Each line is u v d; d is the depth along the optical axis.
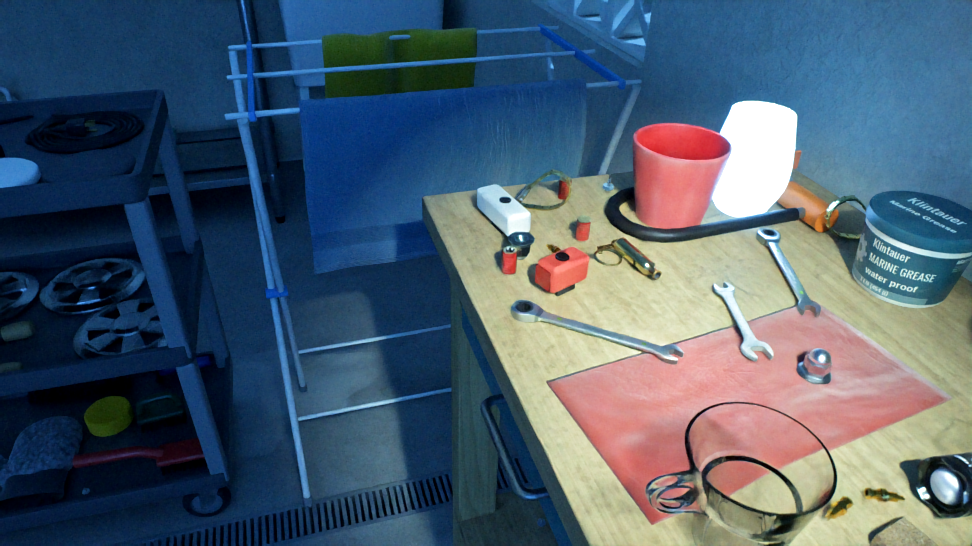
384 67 1.200
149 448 1.375
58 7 2.445
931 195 0.669
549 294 0.657
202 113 2.804
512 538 1.086
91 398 1.572
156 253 1.060
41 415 1.524
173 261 1.451
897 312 0.642
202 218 2.576
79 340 1.202
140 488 1.324
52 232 2.472
